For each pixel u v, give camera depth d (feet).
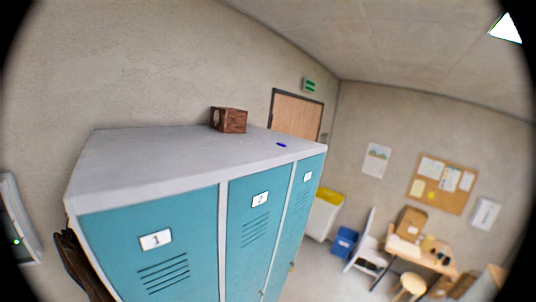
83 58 1.234
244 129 2.597
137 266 0.779
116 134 1.525
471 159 3.700
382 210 6.258
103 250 0.608
